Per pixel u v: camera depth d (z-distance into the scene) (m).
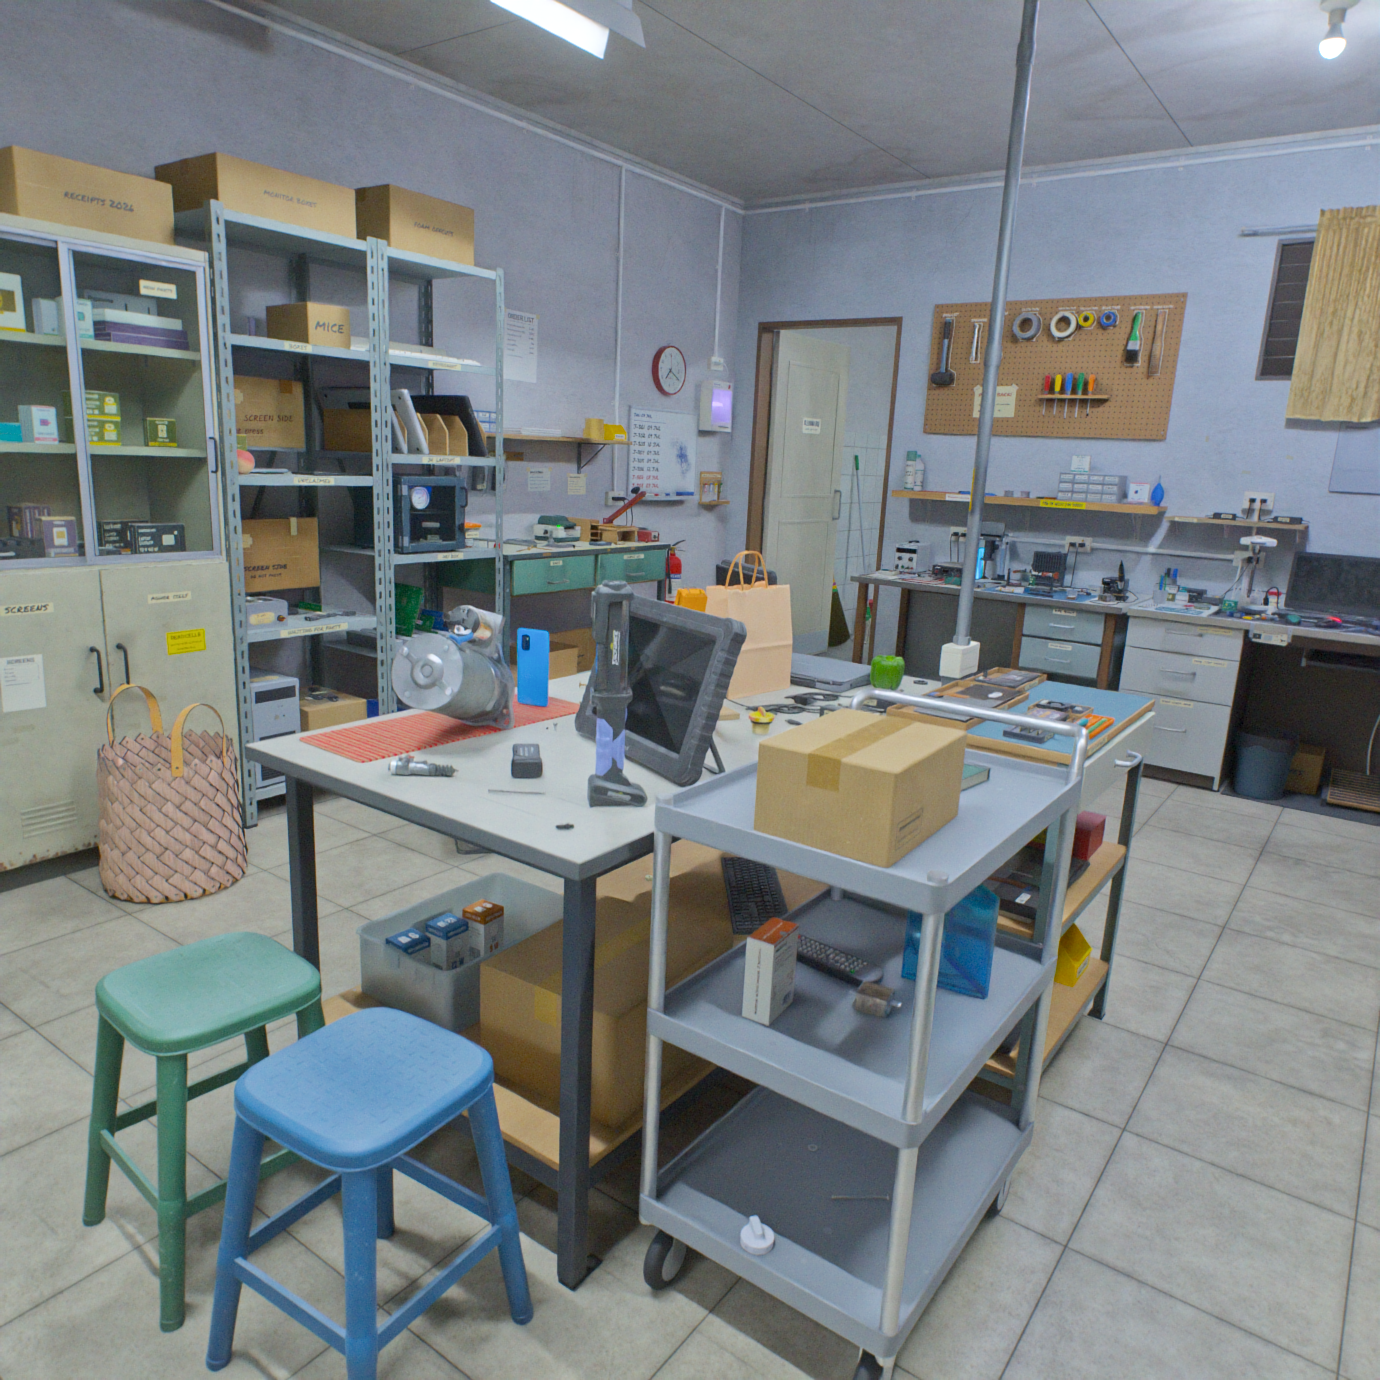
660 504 5.635
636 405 5.327
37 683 2.790
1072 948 2.447
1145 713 2.269
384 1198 1.650
